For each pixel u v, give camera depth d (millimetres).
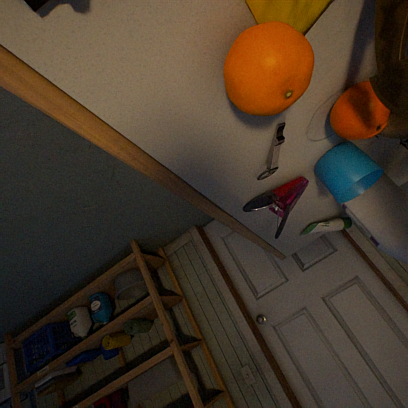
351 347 1838
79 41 151
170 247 2485
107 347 2053
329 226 686
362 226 535
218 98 227
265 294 2156
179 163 269
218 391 1997
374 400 1716
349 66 270
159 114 213
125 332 2231
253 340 1981
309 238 782
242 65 172
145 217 1997
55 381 2190
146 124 214
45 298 2269
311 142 354
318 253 2080
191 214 2273
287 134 315
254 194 398
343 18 220
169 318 2307
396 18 186
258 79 171
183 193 312
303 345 1953
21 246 1638
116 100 187
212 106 231
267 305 2122
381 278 1845
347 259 1990
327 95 291
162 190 1835
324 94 287
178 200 2018
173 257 2453
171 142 242
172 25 166
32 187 1340
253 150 309
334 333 1898
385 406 1688
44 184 1358
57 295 2322
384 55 203
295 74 172
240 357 2001
